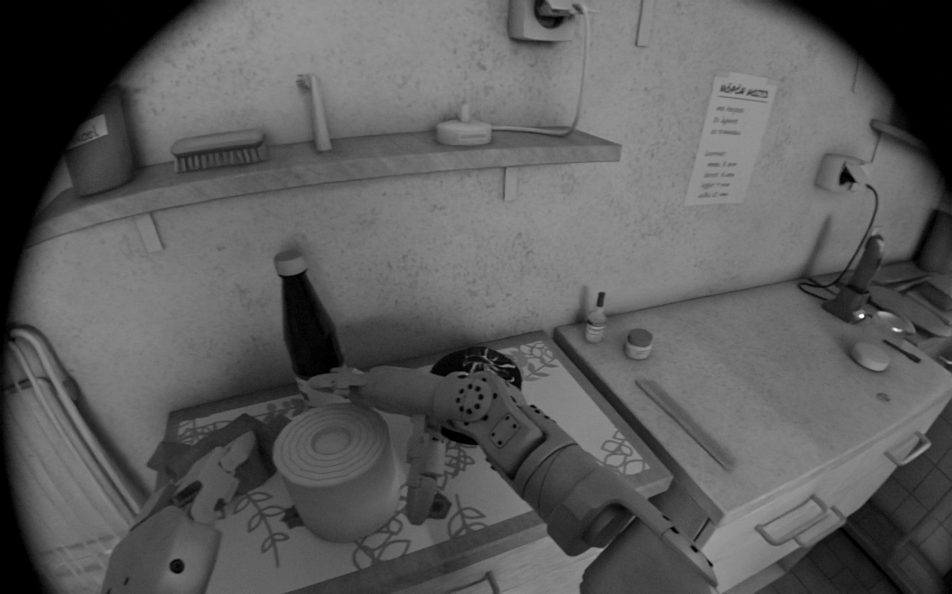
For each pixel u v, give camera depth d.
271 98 0.407
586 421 0.586
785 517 0.625
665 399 0.626
